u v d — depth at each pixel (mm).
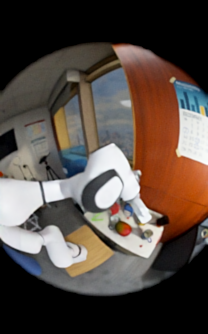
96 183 142
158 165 432
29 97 532
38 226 955
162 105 246
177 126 248
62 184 212
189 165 269
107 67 330
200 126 128
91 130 975
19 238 74
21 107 632
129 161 851
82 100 718
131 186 206
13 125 777
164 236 558
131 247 333
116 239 416
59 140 1591
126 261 524
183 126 219
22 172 1204
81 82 571
